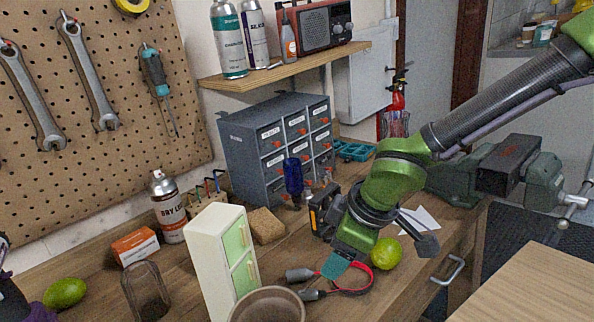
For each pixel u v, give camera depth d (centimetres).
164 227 84.1
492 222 213.7
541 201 74.2
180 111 86.4
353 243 47.0
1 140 65.0
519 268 71.2
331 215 50.2
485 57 221.7
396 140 40.9
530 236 199.6
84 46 70.0
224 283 55.5
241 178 95.8
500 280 69.1
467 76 216.0
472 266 104.1
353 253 49.8
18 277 72.4
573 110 203.3
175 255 82.2
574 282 67.4
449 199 85.1
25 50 64.4
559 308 63.0
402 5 144.1
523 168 72.5
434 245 45.3
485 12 201.3
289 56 92.0
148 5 76.4
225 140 93.8
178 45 82.6
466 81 217.5
